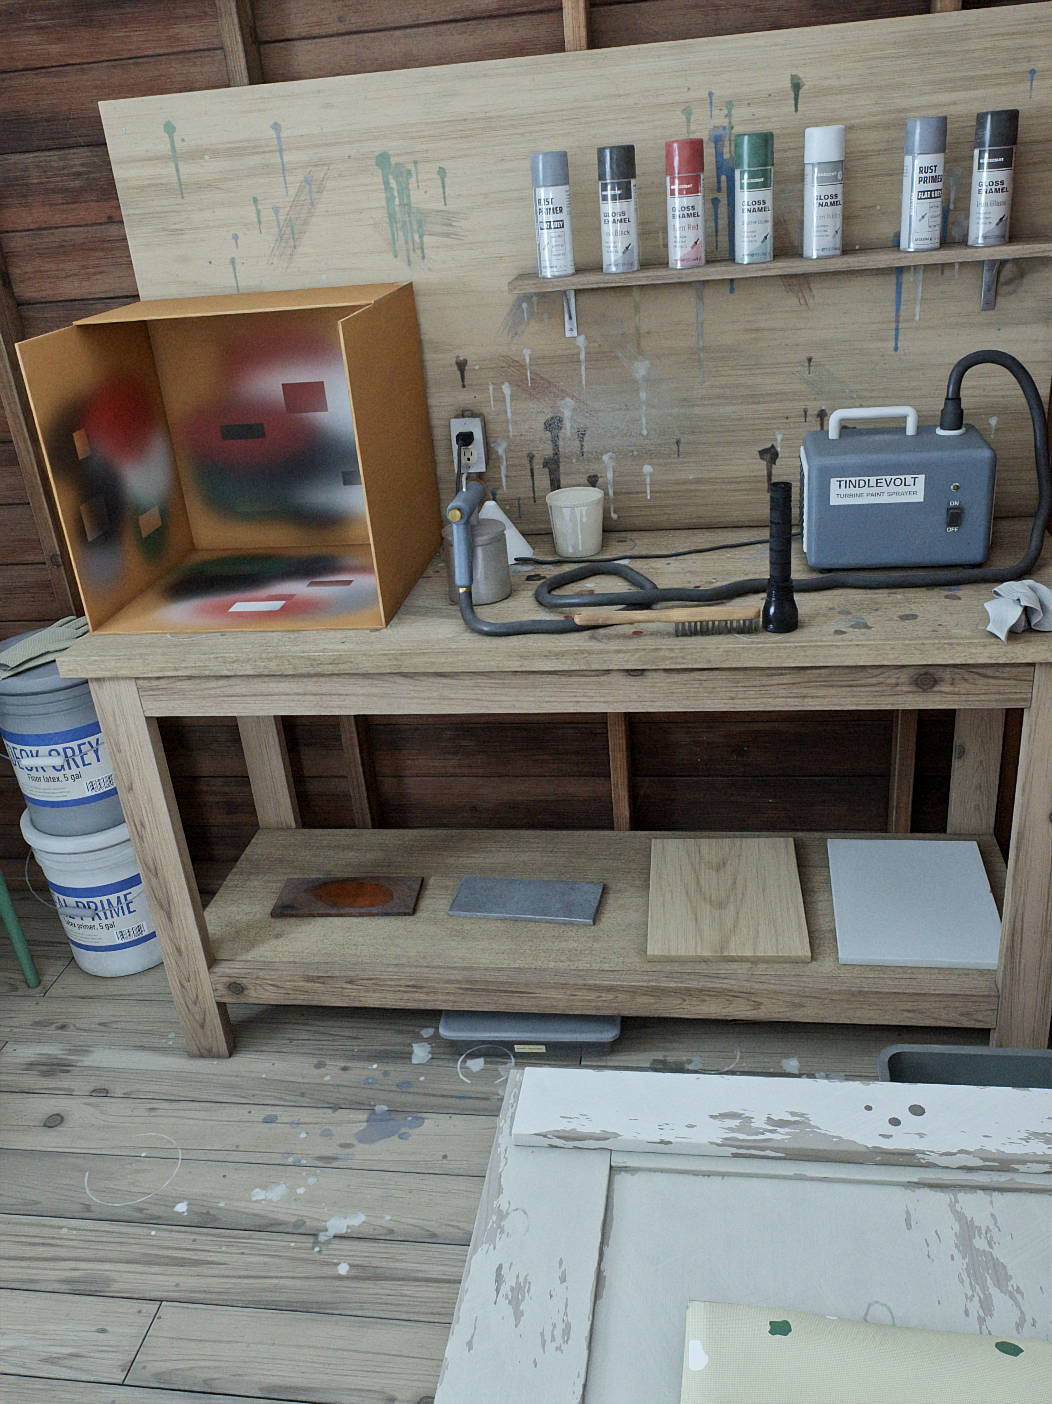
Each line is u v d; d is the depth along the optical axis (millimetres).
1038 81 1938
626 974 2196
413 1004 2270
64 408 2015
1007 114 1882
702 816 2756
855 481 1975
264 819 2781
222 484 2425
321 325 2254
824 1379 864
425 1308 1852
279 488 2410
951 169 2012
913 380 2170
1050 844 1920
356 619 2045
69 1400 1763
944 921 2229
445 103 2084
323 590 2194
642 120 2050
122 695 2061
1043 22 1902
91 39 2219
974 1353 880
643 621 1859
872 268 2098
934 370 2157
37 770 2452
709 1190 1084
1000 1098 1121
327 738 2815
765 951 2194
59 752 2429
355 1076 2330
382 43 2149
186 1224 2039
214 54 2199
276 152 2161
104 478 2138
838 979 2134
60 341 2005
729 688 1884
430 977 2237
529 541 2374
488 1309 985
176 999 2356
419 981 2243
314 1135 2199
